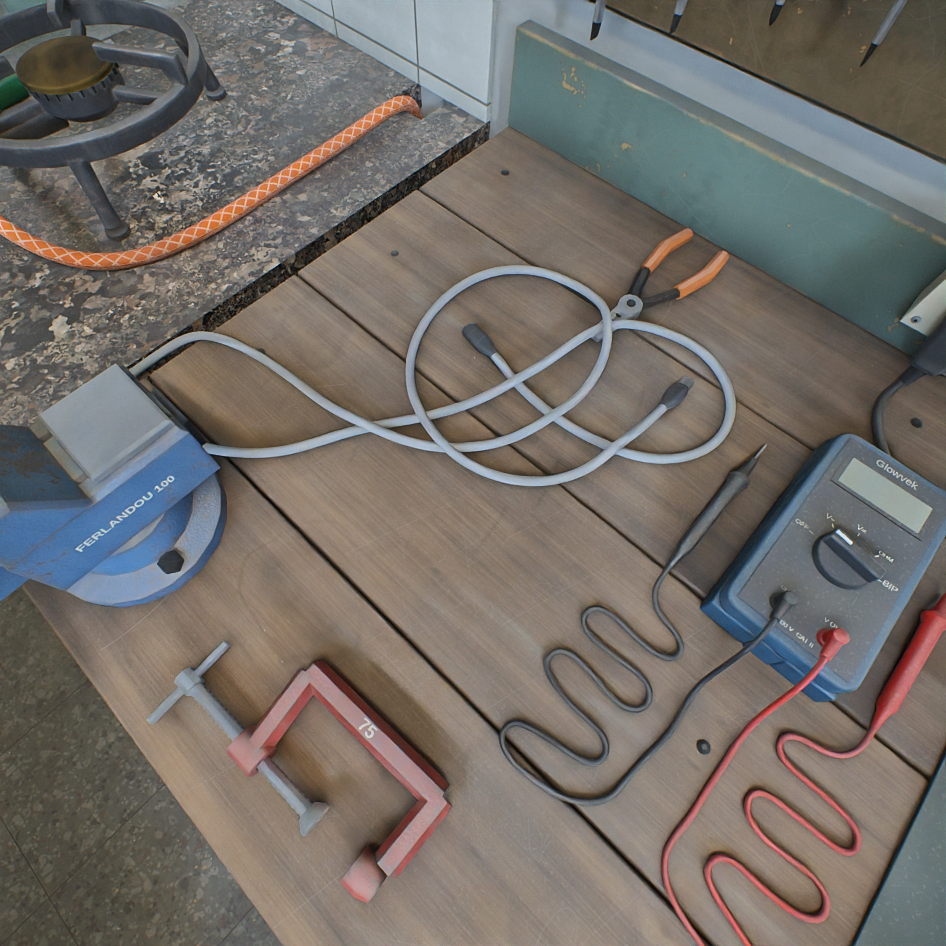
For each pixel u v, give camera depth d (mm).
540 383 436
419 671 341
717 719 331
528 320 464
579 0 462
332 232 542
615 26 456
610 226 514
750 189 449
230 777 316
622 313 458
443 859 299
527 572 370
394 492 394
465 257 495
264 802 310
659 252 483
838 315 469
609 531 383
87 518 295
